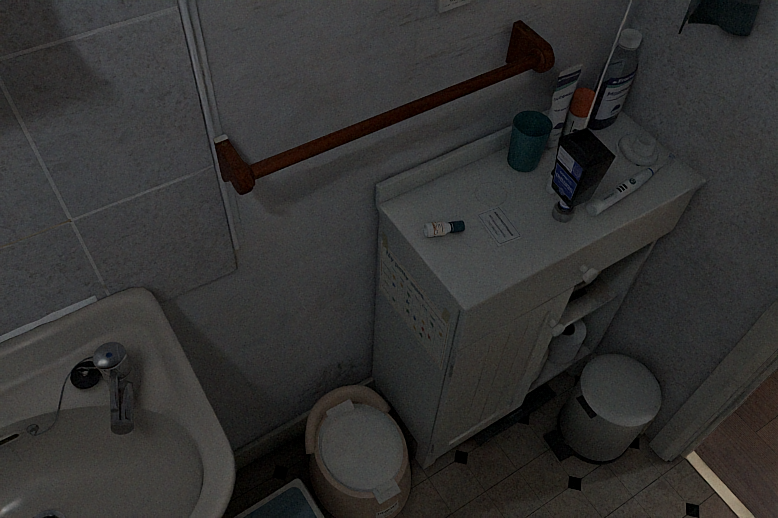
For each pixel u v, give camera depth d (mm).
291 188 1143
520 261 1214
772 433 1915
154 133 900
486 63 1195
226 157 936
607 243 1311
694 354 1596
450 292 1170
